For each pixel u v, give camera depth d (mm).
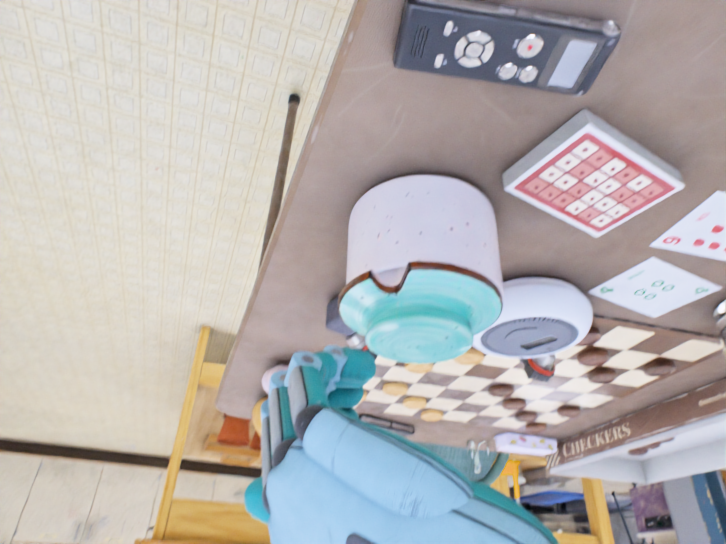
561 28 224
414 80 265
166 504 1793
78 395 3074
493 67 242
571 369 572
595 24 228
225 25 1021
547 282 412
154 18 1014
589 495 3099
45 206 1536
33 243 1707
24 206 1540
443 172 321
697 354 527
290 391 212
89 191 1469
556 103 273
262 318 501
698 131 285
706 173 312
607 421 736
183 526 1776
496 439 812
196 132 1264
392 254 287
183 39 1050
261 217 1541
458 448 1004
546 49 232
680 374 579
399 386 623
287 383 225
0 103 1210
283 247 398
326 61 1082
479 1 228
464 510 161
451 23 223
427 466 171
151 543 1663
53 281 1918
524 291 404
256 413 662
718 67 251
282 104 1183
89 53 1086
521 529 156
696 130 284
